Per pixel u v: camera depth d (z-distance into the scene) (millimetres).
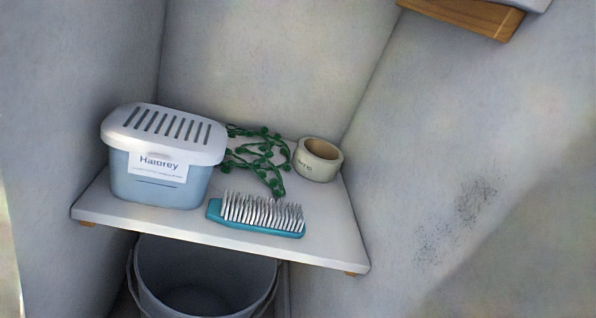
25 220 299
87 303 550
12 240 287
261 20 587
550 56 275
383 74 598
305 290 715
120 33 402
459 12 385
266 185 540
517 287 253
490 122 321
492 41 346
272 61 628
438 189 371
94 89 370
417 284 366
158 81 639
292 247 450
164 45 603
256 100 670
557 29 275
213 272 838
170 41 600
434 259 349
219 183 515
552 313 224
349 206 582
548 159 254
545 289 233
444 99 402
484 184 309
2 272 309
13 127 250
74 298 481
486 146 318
